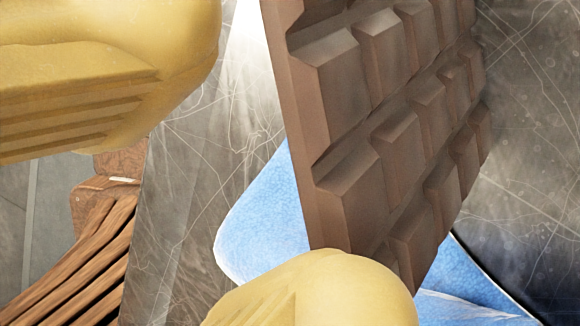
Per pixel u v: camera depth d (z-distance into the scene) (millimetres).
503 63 197
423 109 139
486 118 195
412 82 141
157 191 261
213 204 257
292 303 83
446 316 199
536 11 189
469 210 217
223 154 248
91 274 972
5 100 72
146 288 280
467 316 199
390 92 120
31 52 74
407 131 127
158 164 256
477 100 199
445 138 151
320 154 96
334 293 81
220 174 251
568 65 190
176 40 84
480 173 211
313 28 100
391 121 126
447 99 161
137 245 274
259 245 221
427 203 138
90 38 80
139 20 82
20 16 76
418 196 139
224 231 228
